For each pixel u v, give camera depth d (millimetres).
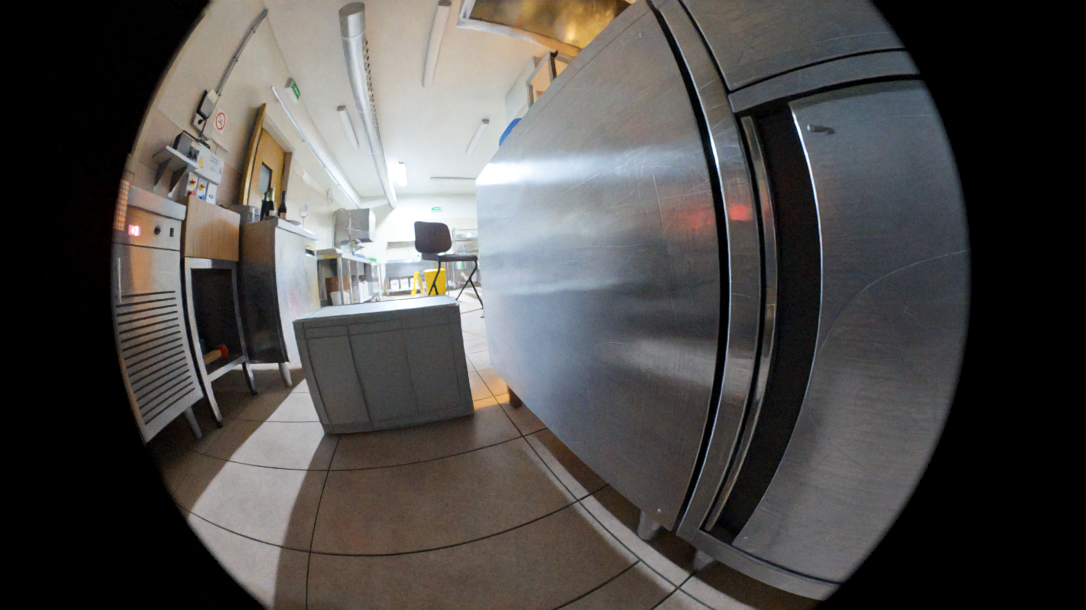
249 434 382
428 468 529
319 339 596
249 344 691
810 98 83
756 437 157
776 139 132
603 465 348
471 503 421
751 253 160
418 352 754
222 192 788
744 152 150
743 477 157
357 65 1390
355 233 4045
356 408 642
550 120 408
